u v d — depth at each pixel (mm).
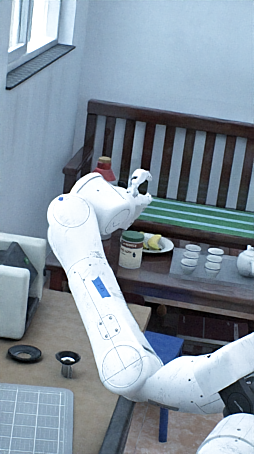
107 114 4810
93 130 4848
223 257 4131
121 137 4892
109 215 1743
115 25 4726
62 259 1720
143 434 3589
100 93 4840
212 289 3797
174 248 4141
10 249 2598
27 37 3949
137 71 4778
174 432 3628
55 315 2683
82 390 2307
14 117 3652
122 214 1769
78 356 2348
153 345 3620
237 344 1263
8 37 3382
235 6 4611
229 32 4652
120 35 4737
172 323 4159
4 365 2376
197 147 4847
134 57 4759
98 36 4755
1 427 2105
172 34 4697
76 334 2587
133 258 3885
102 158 4090
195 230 4496
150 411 3753
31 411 2182
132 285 3853
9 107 3554
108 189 1772
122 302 1666
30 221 4233
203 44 4688
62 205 1728
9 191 3766
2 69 3374
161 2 4659
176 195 4940
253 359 1266
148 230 4559
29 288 2569
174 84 4769
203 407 1541
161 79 4772
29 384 2303
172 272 3910
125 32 4729
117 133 4889
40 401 2229
